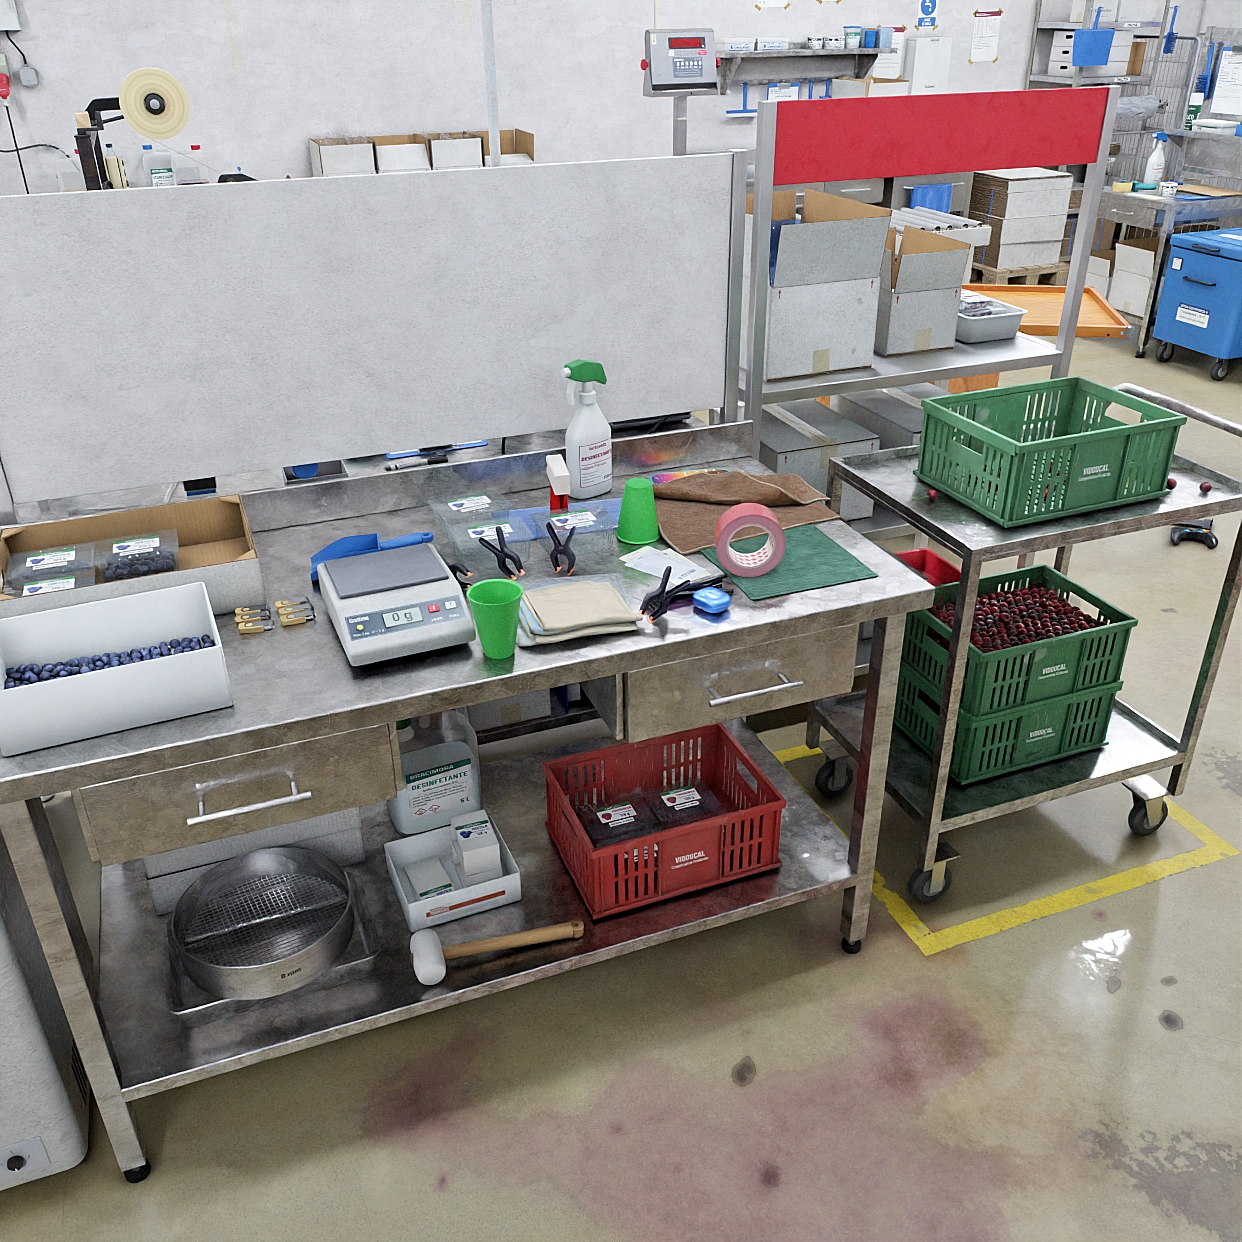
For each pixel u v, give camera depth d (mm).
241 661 1728
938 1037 2155
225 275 1979
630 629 1791
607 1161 1932
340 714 1610
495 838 2154
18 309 1886
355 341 2112
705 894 2189
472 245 2111
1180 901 2471
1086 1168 1911
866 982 2277
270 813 1655
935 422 2261
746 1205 1859
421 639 1711
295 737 1600
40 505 2237
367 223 2026
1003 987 2262
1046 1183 1888
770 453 2760
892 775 2484
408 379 2181
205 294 1981
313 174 6406
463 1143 1965
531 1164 1928
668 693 1828
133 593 1788
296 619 1825
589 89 6787
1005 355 2796
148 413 2035
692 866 2163
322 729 1610
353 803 1700
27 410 1960
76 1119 1873
